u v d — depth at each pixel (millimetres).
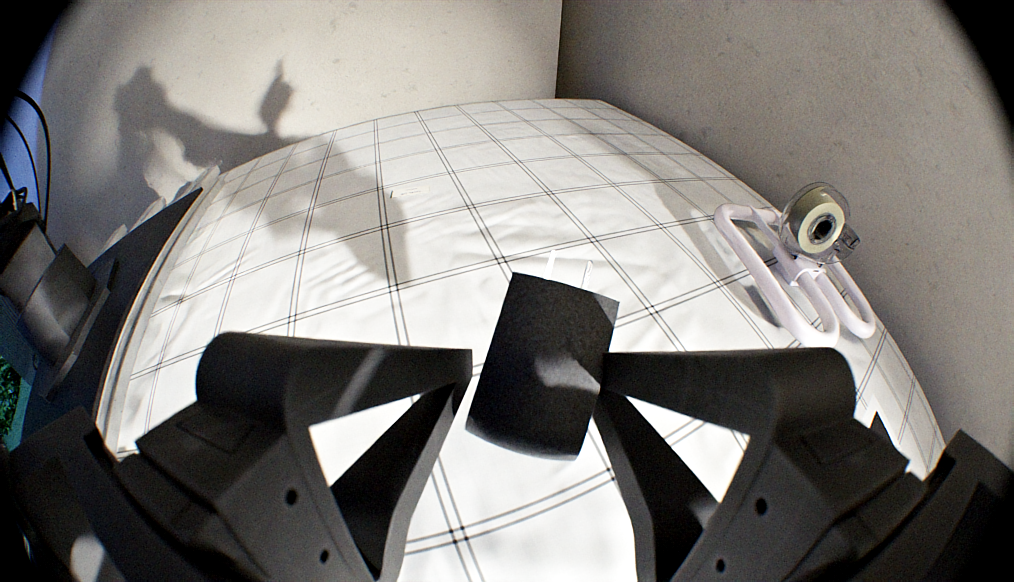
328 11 359
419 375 61
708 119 408
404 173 318
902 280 171
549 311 81
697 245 246
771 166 334
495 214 262
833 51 143
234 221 276
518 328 81
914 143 96
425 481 64
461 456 137
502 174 312
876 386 143
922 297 141
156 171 435
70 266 89
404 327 184
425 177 309
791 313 165
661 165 358
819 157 250
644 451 61
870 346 172
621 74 544
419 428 69
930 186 94
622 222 261
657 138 438
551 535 114
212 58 318
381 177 314
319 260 224
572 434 74
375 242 237
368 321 187
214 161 510
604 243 240
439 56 505
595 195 290
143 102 276
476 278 212
